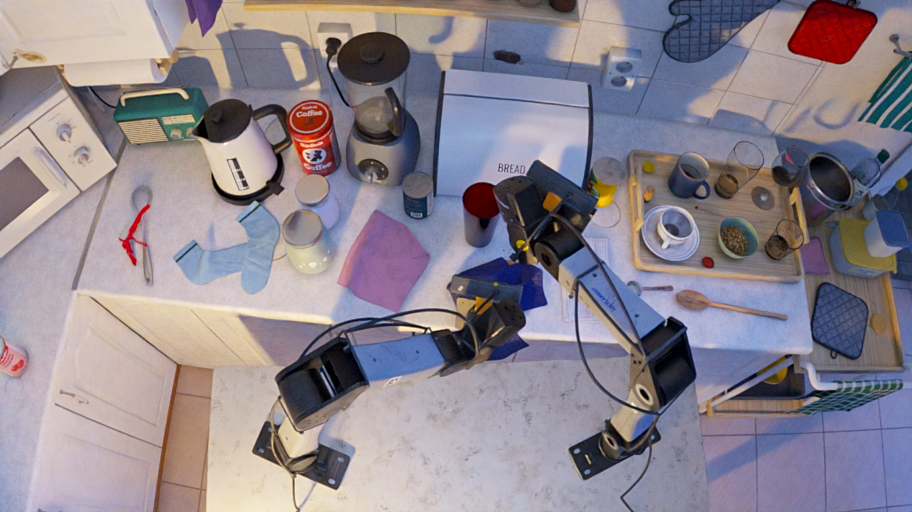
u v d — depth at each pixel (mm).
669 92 1432
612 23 1251
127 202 1366
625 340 825
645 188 1426
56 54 930
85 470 1334
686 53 1253
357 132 1293
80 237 1320
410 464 1142
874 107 1272
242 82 1506
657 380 796
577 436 1177
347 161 1365
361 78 1095
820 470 2006
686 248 1350
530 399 1206
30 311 1231
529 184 936
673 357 831
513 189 941
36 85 1107
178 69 1455
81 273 1280
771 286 1338
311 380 810
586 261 888
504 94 1316
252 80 1498
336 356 818
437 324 1270
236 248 1322
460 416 1187
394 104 1116
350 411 1181
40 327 1217
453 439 1167
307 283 1297
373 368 832
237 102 1228
